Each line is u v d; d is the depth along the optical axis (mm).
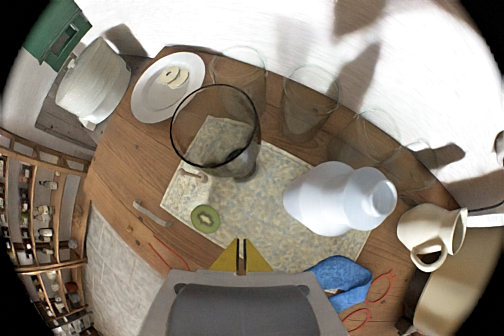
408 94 215
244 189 345
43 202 612
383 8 109
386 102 277
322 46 253
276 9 214
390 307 255
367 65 231
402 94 227
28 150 378
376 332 235
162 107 392
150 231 340
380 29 146
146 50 530
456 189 266
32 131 391
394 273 282
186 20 310
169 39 416
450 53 73
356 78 278
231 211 338
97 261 1065
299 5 187
